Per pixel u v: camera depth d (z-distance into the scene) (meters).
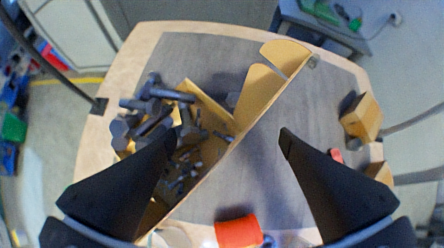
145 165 0.065
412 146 0.385
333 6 0.708
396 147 0.505
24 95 1.082
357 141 0.355
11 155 0.673
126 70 0.422
